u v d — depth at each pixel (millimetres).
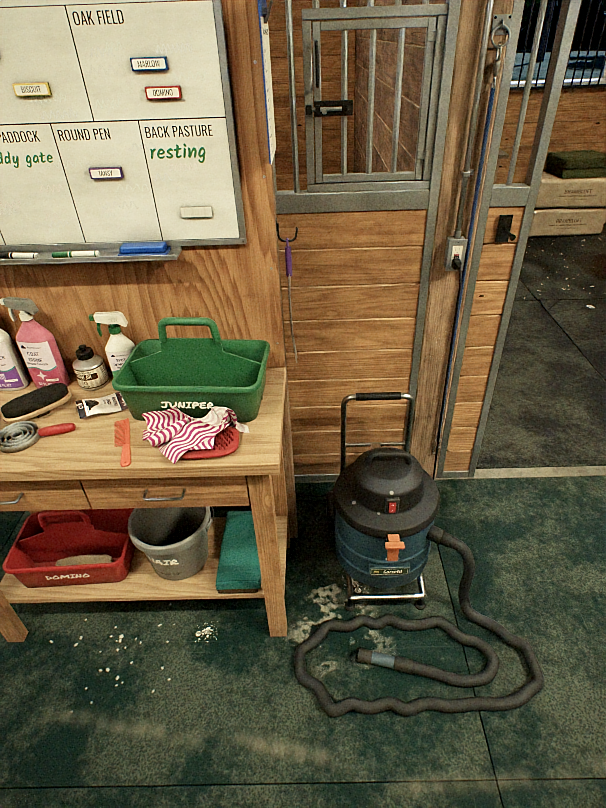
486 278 1816
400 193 1633
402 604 1883
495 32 1379
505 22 1366
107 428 1393
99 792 1442
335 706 1571
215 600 1918
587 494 2292
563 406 2804
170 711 1608
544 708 1584
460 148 1551
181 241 1360
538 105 4689
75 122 1194
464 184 1585
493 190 1629
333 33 4361
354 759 1488
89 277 1435
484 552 2057
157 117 1189
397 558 1640
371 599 1801
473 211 1642
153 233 1350
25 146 1224
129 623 1854
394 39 2409
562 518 2186
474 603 1877
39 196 1292
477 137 1534
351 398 1915
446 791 1420
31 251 1381
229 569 1728
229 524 1865
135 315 1506
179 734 1555
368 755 1495
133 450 1316
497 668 1657
